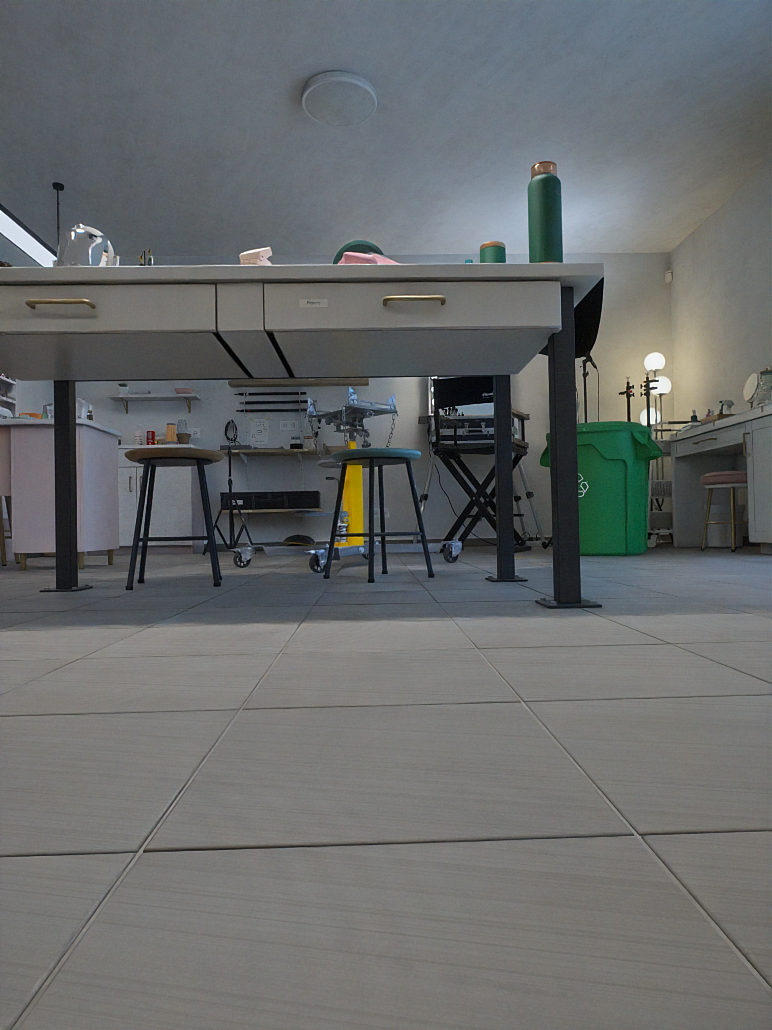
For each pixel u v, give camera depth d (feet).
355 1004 0.850
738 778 1.564
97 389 17.891
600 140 12.935
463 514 14.371
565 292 4.873
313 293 4.673
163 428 17.926
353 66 10.717
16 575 9.597
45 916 1.058
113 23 9.710
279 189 14.566
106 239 4.793
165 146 12.848
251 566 10.718
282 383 17.665
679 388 18.008
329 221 16.138
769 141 13.083
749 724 1.975
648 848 1.252
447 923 1.019
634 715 2.091
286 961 0.937
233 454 17.439
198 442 17.948
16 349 5.031
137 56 10.395
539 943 0.966
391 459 7.528
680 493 14.544
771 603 4.766
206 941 0.986
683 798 1.458
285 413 18.031
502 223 16.429
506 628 3.867
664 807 1.414
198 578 8.300
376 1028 0.808
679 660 2.899
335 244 17.459
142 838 1.319
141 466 16.701
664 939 0.970
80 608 5.299
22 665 3.068
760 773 1.592
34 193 14.530
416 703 2.279
